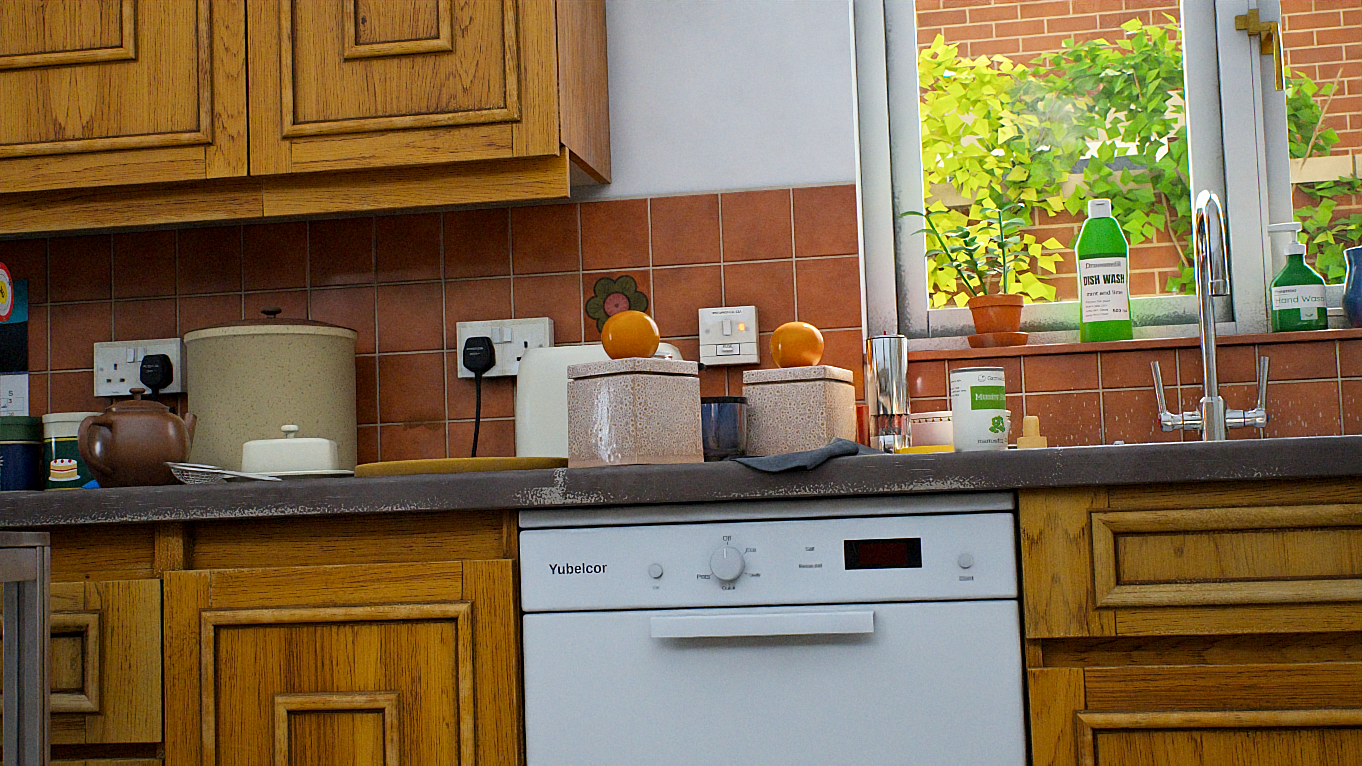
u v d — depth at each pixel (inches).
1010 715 86.67
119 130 108.76
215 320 121.15
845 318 114.00
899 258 119.21
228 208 109.27
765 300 114.96
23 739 84.85
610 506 91.01
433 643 91.26
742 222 115.60
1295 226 111.23
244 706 92.69
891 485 86.98
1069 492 86.50
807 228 114.86
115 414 100.71
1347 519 84.25
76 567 96.55
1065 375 111.43
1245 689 84.48
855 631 86.89
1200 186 116.31
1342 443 83.66
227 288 121.18
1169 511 85.52
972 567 87.35
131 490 93.63
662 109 117.39
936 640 87.53
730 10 117.13
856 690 87.99
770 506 89.47
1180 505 85.59
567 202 117.75
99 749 95.54
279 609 92.57
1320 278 110.57
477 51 105.34
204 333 109.81
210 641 92.93
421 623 91.45
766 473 88.04
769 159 115.94
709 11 117.37
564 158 105.96
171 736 93.18
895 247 119.33
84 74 109.43
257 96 107.40
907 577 87.84
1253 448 84.29
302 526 94.61
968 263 113.15
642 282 116.39
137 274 122.35
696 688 89.31
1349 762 83.50
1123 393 110.76
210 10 108.28
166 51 108.64
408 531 93.62
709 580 89.46
